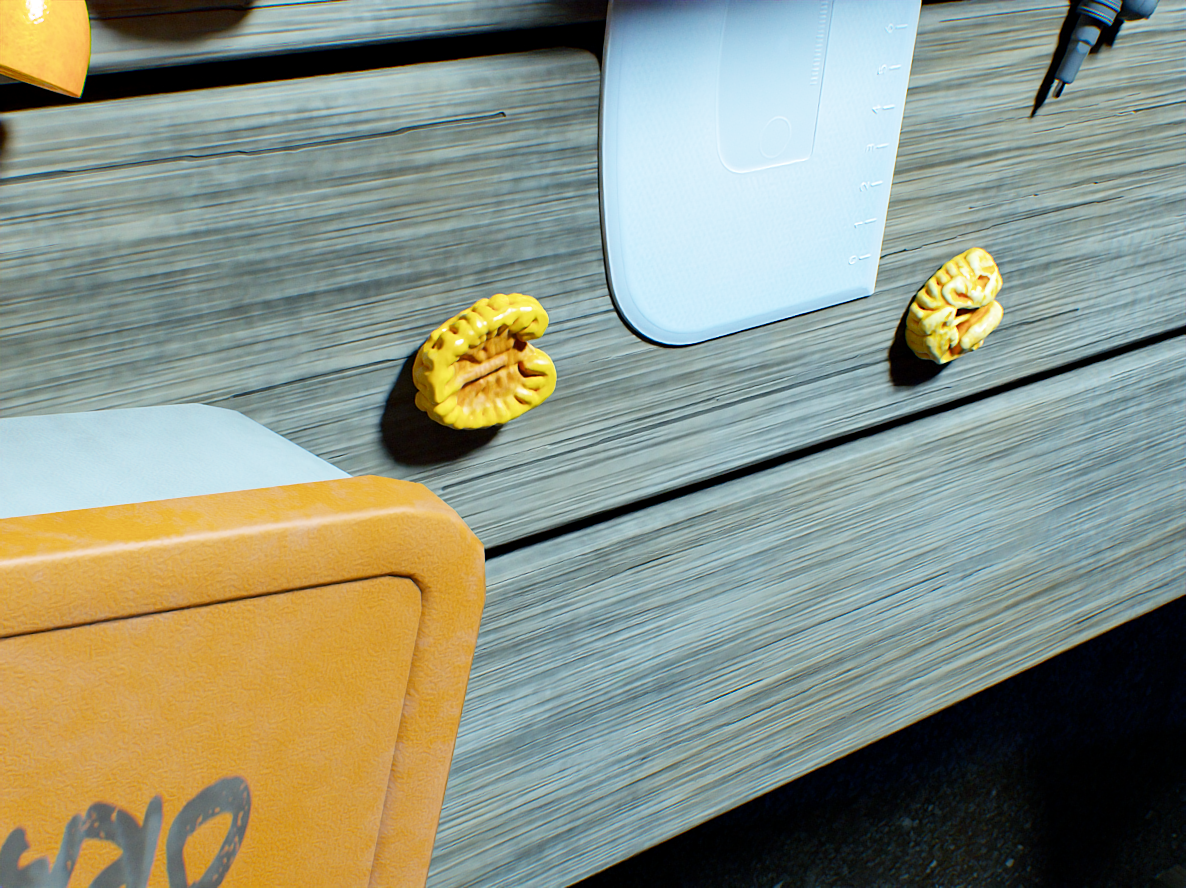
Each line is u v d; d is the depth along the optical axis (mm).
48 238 295
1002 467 524
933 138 434
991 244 470
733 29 372
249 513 265
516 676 423
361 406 355
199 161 307
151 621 259
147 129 298
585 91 356
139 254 307
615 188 371
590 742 454
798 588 484
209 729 276
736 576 463
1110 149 486
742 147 390
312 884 308
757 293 415
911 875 2265
